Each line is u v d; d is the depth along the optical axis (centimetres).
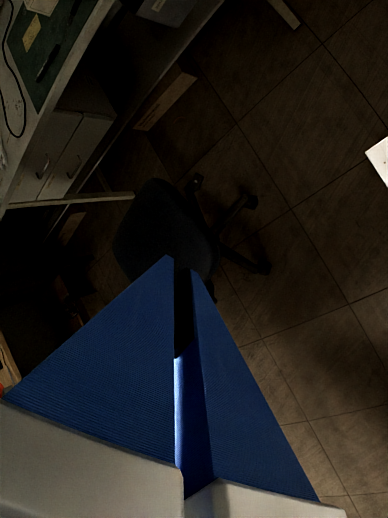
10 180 106.3
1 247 233.8
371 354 118.9
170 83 135.7
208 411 5.1
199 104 142.7
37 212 210.9
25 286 226.0
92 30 69.9
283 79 118.0
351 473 132.8
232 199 142.7
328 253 121.9
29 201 129.6
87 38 71.3
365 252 113.5
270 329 144.5
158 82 139.5
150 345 5.5
